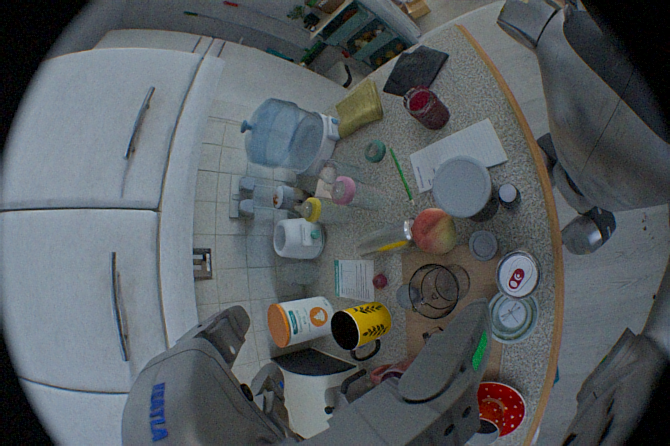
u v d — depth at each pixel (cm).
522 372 23.9
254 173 69.2
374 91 49.2
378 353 49.6
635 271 30.4
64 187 12.9
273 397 10.7
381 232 43.2
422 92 33.0
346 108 56.1
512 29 9.8
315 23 95.8
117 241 20.7
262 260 67.5
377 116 47.6
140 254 23.3
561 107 11.3
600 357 40.4
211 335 8.9
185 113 29.3
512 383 24.8
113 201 20.4
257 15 87.8
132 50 17.5
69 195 13.9
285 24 102.4
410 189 43.9
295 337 53.6
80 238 15.7
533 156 24.1
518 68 71.2
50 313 9.1
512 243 28.3
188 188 30.2
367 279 53.0
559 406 51.5
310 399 50.3
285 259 73.1
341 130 55.3
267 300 66.4
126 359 16.7
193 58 28.7
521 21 7.9
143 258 23.6
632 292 30.8
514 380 24.7
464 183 24.4
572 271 64.2
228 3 66.2
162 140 26.3
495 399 25.6
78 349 12.0
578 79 6.4
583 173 15.5
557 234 22.5
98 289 17.4
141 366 19.7
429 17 108.2
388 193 48.4
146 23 49.1
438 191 27.4
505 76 80.0
